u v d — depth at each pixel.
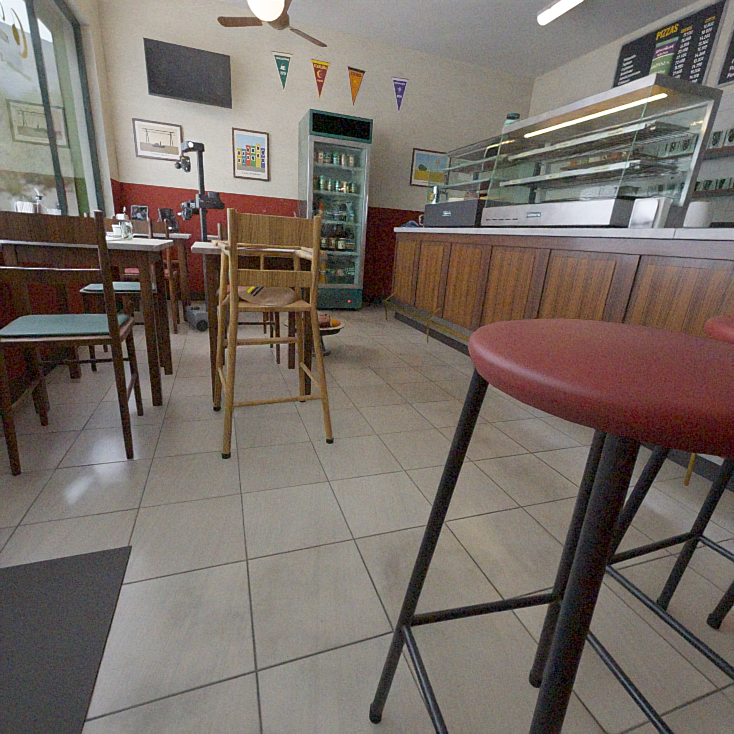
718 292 1.532
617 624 0.972
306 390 2.183
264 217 1.414
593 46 4.335
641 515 1.382
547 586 1.065
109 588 0.967
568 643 0.326
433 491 1.431
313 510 1.291
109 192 3.822
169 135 4.146
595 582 0.313
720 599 1.066
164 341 2.294
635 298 1.840
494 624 0.948
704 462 1.644
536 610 0.992
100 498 1.282
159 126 4.096
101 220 1.242
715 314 1.544
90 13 3.452
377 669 0.832
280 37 4.214
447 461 0.538
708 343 0.414
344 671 0.824
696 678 0.863
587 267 2.063
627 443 0.292
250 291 1.586
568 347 0.357
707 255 1.554
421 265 3.744
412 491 1.423
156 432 1.704
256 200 4.610
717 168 3.384
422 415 2.047
